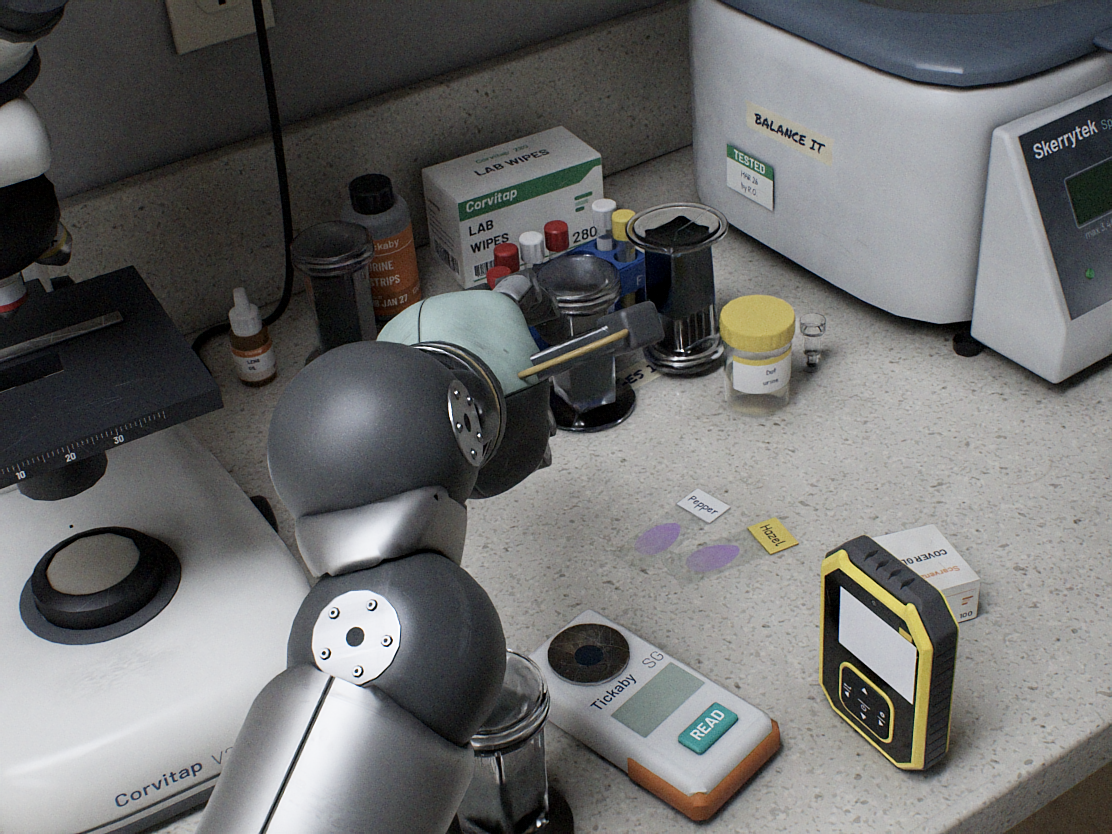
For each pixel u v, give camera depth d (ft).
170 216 3.430
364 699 1.585
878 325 3.434
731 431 3.161
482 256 3.649
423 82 3.683
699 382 3.308
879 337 3.396
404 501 1.700
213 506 2.737
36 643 2.480
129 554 2.555
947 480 2.987
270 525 2.749
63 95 3.233
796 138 3.354
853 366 3.315
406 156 3.702
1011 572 2.769
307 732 1.579
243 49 3.409
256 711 1.638
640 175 4.083
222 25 3.332
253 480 3.144
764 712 2.440
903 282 3.288
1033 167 3.010
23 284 2.224
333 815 1.551
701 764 2.349
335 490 1.711
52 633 2.489
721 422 3.188
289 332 3.586
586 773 2.467
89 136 3.307
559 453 3.143
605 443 3.159
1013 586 2.739
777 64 3.316
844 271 3.412
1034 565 2.779
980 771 2.414
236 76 3.430
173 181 3.394
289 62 3.486
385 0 3.545
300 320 3.624
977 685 2.558
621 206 3.955
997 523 2.877
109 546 2.575
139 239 3.415
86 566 2.537
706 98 3.608
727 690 2.482
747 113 3.468
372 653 1.608
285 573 2.597
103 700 2.382
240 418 3.323
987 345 3.262
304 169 3.563
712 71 3.537
